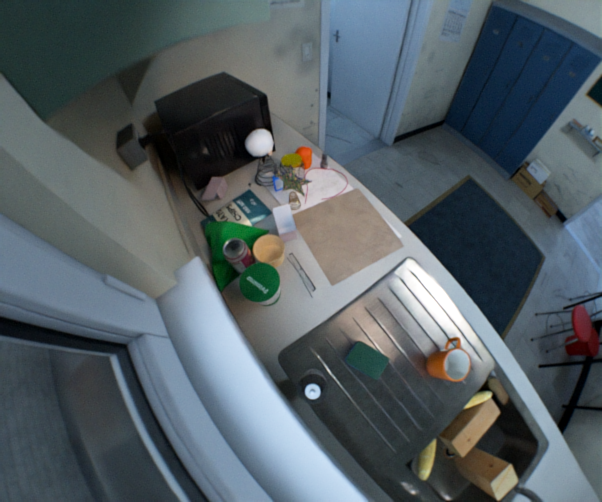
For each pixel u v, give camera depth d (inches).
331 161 32.26
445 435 20.08
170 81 26.73
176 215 23.81
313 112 53.00
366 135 91.14
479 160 88.60
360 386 19.43
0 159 2.42
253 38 28.44
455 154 88.84
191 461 6.43
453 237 68.19
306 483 8.91
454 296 23.29
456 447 17.81
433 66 58.16
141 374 7.95
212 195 26.94
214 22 6.03
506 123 67.19
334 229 26.75
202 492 5.76
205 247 25.92
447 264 63.89
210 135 23.66
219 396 11.08
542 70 39.42
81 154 7.14
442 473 18.73
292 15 27.39
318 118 55.79
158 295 13.49
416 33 43.55
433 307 22.69
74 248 6.62
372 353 19.65
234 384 11.45
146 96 25.97
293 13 27.07
